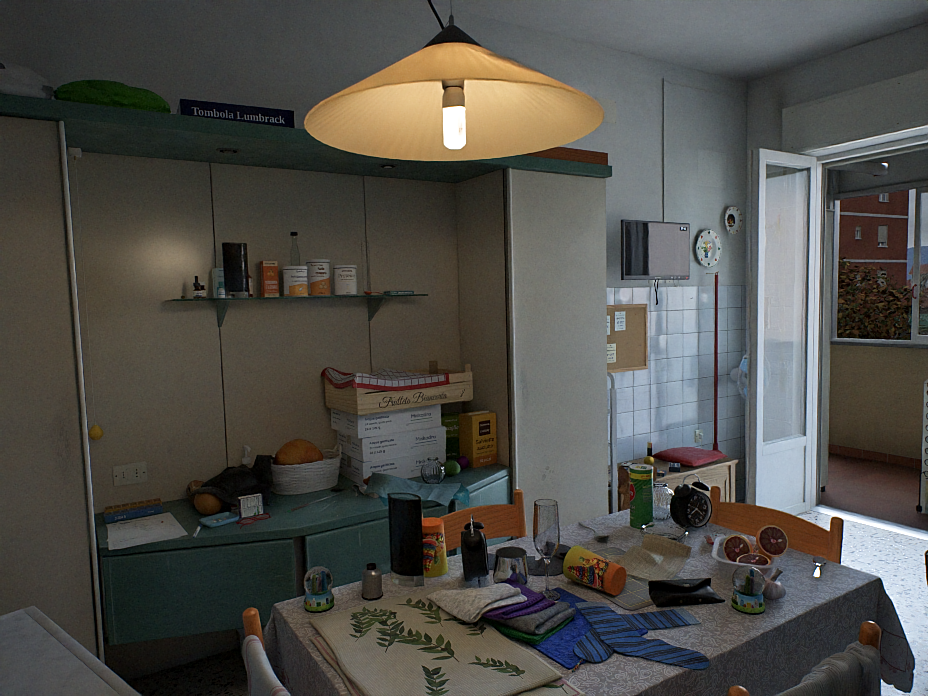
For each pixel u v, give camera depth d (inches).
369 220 116.61
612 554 66.87
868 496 180.26
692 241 163.78
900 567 133.69
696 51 149.07
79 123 79.05
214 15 101.85
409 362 122.47
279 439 110.20
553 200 117.92
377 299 113.47
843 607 56.83
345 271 107.27
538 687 44.23
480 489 107.72
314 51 110.48
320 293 106.28
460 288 126.85
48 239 77.73
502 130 54.09
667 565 63.90
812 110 155.77
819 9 128.86
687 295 163.46
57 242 78.23
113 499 97.43
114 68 95.09
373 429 106.52
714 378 167.02
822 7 128.00
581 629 51.80
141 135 85.20
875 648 44.67
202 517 92.82
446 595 55.88
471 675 45.58
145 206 97.51
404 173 114.79
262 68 106.12
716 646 48.93
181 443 102.03
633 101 150.33
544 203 116.87
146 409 99.12
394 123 52.64
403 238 120.37
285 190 108.40
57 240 78.22
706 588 56.76
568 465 123.39
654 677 45.16
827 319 181.70
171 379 100.74
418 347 123.30
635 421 156.14
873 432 217.91
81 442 81.02
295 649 52.97
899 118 140.24
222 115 88.34
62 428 79.57
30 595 78.79
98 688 46.43
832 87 153.51
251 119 90.05
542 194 116.52
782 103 164.00
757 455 156.01
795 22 134.71
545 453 120.24
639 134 151.94
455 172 115.17
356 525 91.85
